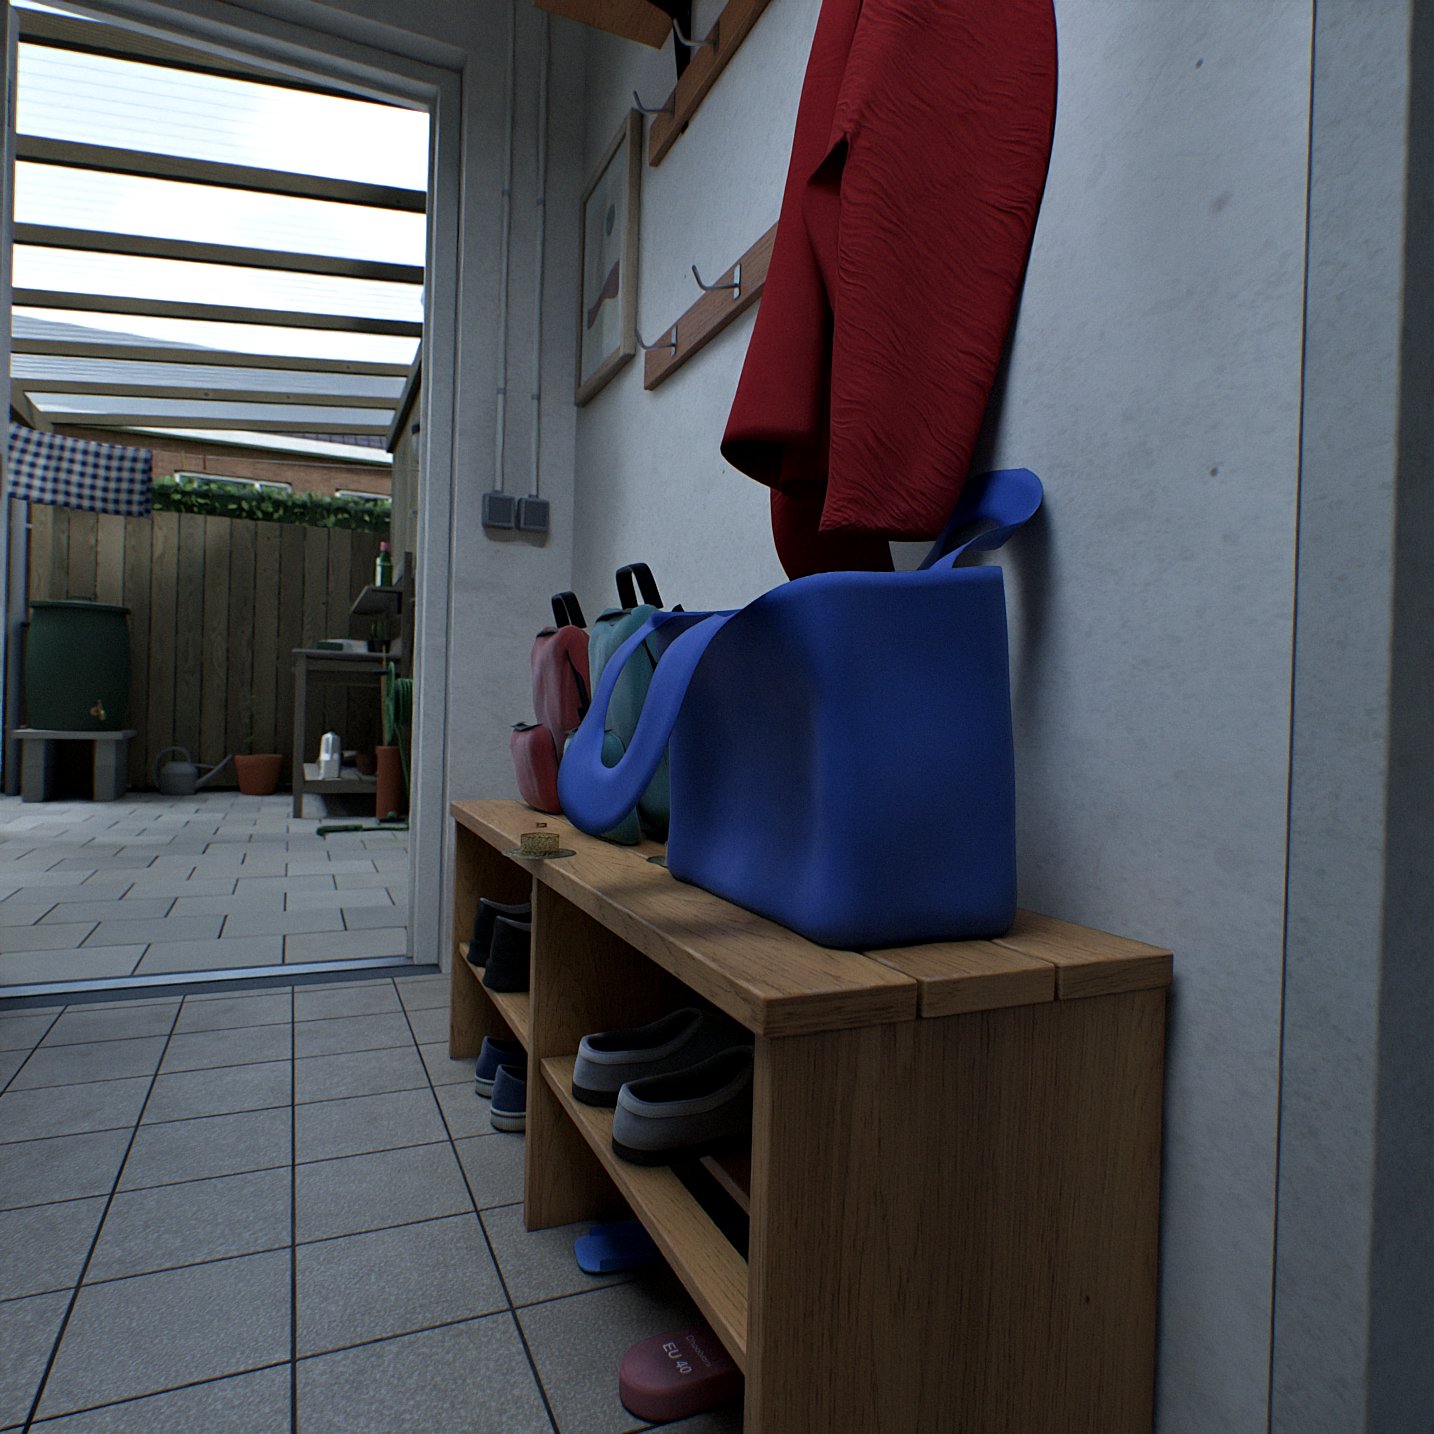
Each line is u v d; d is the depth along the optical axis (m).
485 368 2.143
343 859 3.647
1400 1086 0.573
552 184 2.199
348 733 6.502
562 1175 1.096
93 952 2.219
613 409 1.966
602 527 2.016
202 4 1.971
